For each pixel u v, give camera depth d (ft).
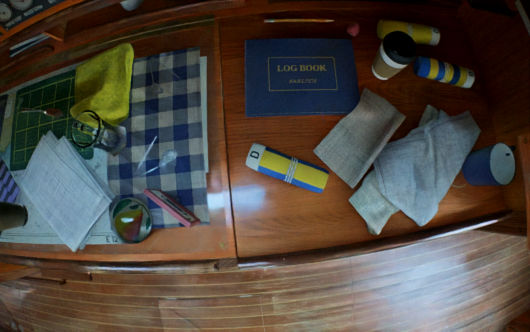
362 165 1.563
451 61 1.698
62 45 1.732
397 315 4.042
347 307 4.078
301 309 4.081
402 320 4.027
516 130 1.411
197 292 4.117
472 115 1.646
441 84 1.673
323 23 1.725
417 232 1.520
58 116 1.608
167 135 1.617
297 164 1.464
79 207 1.520
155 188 1.576
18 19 1.019
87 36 1.687
